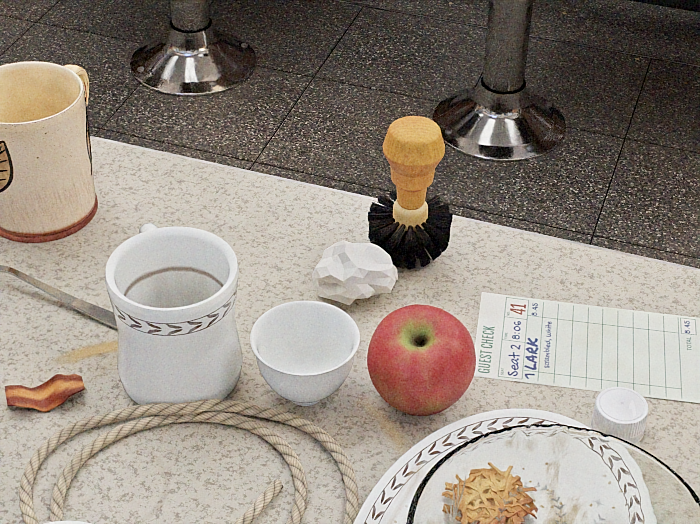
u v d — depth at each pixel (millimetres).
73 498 807
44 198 973
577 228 2242
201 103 2521
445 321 837
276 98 2539
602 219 2262
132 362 847
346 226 1018
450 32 2743
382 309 945
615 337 926
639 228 2245
